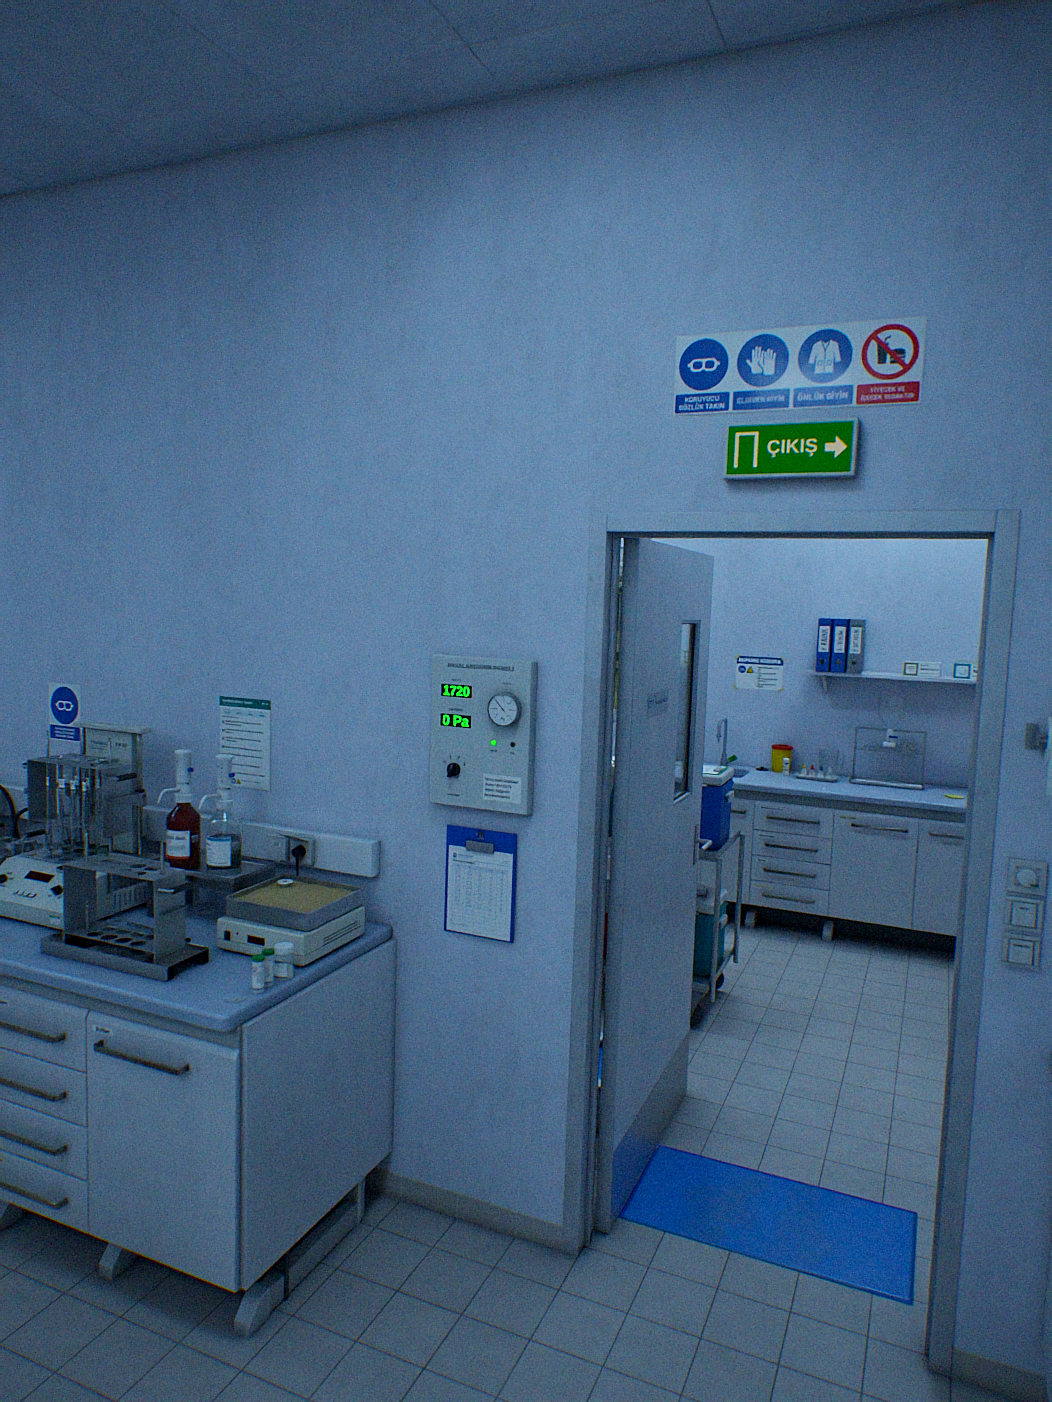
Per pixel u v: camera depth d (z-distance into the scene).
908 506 2.279
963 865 2.337
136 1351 2.386
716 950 4.241
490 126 2.632
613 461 2.563
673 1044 3.489
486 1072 2.863
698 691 3.469
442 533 2.787
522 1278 2.689
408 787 2.898
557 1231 2.805
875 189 2.256
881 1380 2.372
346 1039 2.730
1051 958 2.228
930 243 2.218
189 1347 2.404
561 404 2.610
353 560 2.916
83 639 3.395
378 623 2.897
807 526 2.372
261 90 2.621
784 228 2.344
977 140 2.164
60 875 2.912
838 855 5.432
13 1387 2.267
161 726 3.278
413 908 2.924
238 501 3.075
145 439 3.211
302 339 2.930
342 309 2.865
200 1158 2.388
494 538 2.721
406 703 2.879
